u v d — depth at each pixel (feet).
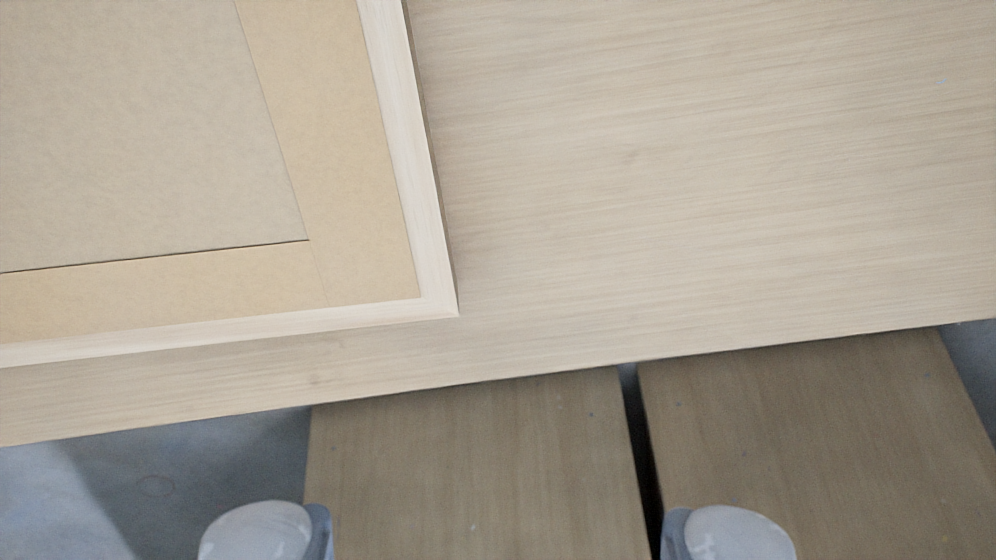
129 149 0.830
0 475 5.985
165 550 6.572
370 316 0.967
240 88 0.796
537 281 1.006
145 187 0.856
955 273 1.025
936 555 4.689
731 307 1.043
